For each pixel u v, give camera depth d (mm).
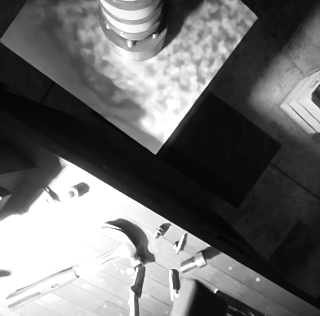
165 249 360
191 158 1241
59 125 821
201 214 1123
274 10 1183
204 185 1272
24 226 328
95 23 443
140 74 467
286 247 1396
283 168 1320
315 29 1224
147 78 470
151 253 359
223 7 468
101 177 351
